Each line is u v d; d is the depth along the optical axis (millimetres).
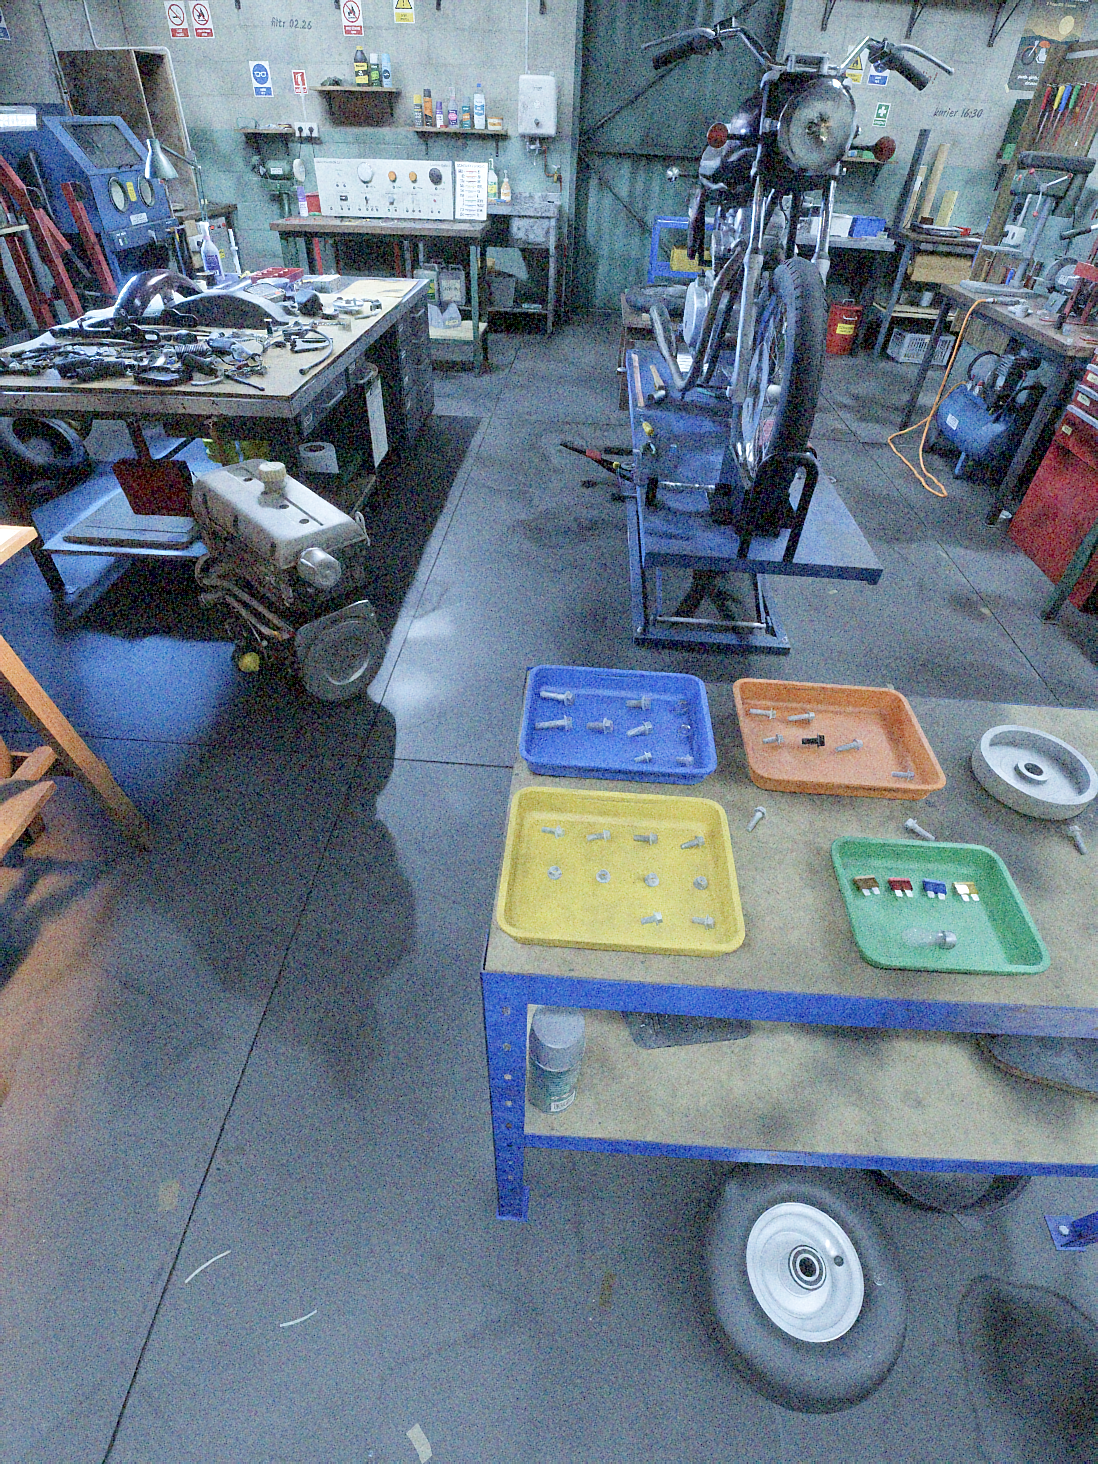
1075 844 645
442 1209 1110
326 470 2628
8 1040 1275
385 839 1676
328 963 1428
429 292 5369
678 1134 806
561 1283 1042
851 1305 949
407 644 2279
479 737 1958
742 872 608
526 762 684
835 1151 796
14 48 3813
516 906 571
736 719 763
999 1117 828
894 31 4506
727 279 1924
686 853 619
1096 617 2595
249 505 1731
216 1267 1035
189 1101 1215
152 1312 988
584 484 3310
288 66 4839
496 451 3589
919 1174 1165
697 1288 976
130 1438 882
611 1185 1146
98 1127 1173
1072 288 3038
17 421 3089
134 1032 1301
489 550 2780
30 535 1143
